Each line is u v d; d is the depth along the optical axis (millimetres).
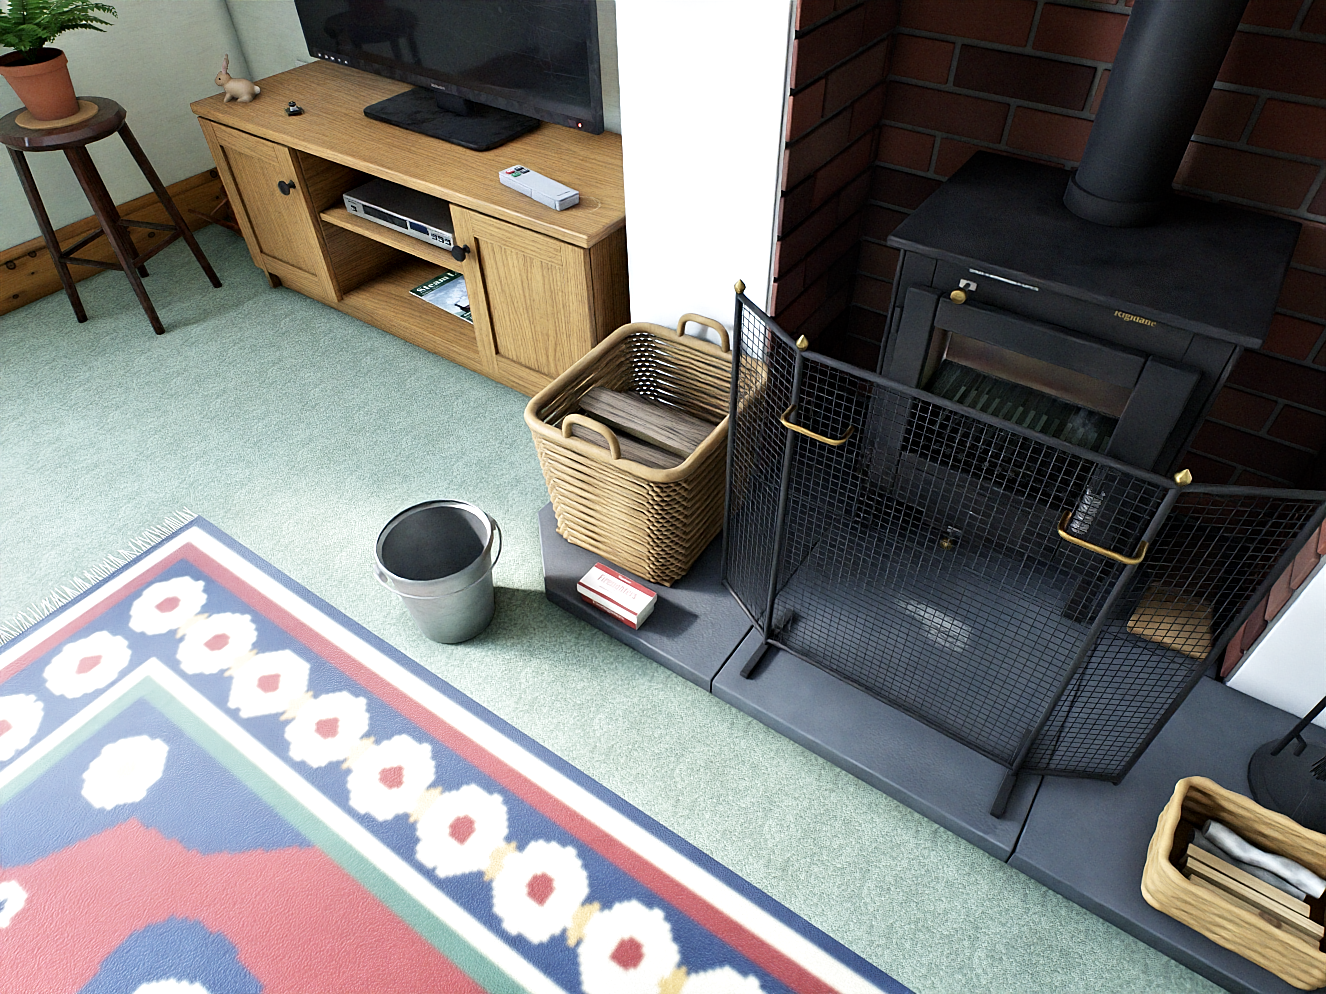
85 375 2072
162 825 1249
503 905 1163
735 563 1562
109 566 1620
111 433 1911
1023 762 1213
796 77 1187
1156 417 1134
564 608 1531
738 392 1195
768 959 1111
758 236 1378
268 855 1216
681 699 1401
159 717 1379
